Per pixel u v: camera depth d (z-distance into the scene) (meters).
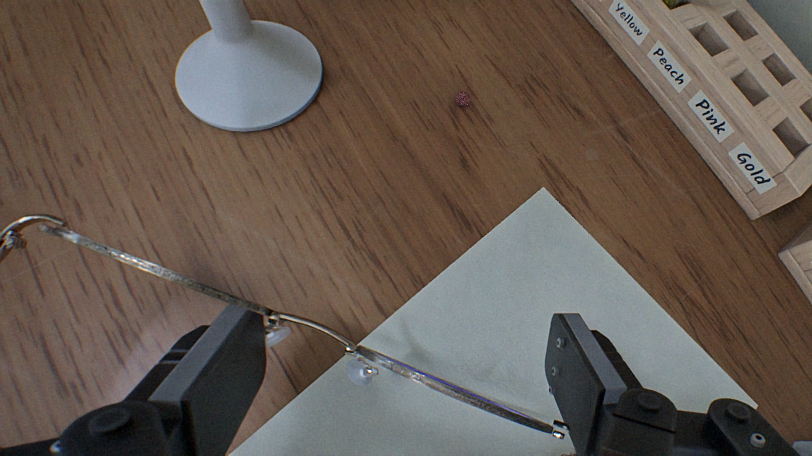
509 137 0.177
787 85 0.207
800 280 0.199
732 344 0.176
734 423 0.083
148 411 0.059
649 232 0.183
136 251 0.115
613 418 0.080
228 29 0.121
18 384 0.093
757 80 0.199
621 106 0.205
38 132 0.115
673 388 0.159
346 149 0.151
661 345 0.164
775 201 0.190
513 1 0.208
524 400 0.139
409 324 0.136
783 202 0.187
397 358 0.131
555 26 0.211
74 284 0.106
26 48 0.122
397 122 0.162
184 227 0.122
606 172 0.187
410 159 0.158
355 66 0.165
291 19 0.162
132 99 0.129
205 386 0.070
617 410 0.083
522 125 0.181
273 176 0.138
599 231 0.175
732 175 0.201
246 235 0.128
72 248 0.109
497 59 0.190
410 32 0.180
